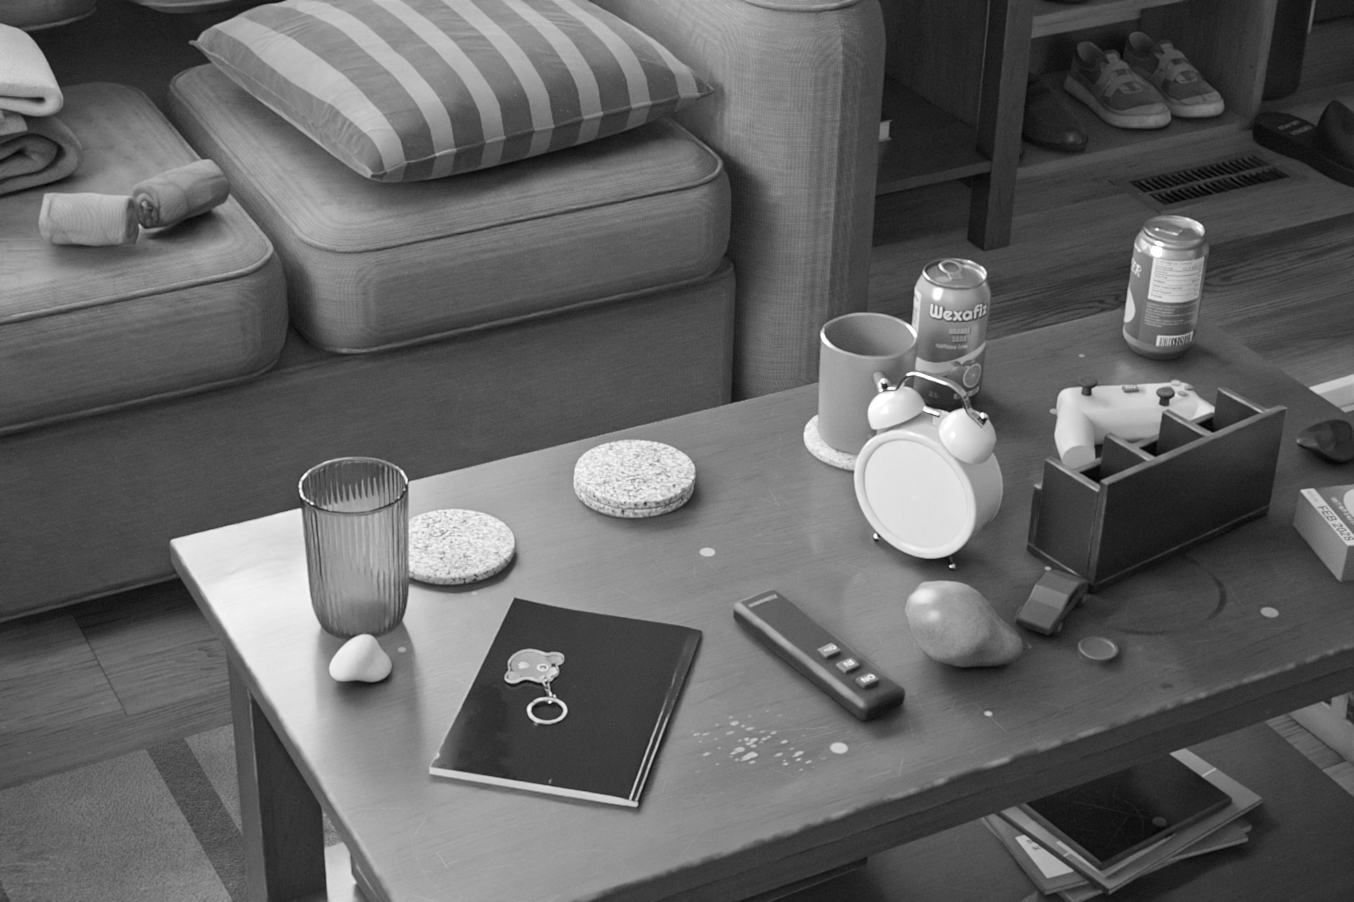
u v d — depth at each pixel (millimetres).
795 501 1966
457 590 1842
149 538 2470
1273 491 1997
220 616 1806
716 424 2071
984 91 3313
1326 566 1900
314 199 2464
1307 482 2011
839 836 1631
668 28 2696
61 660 2510
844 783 1650
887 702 1712
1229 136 3788
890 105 3501
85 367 2299
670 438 2049
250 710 1908
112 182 2495
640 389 2684
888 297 3277
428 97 2430
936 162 3328
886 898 2041
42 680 2479
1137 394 2065
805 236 2661
